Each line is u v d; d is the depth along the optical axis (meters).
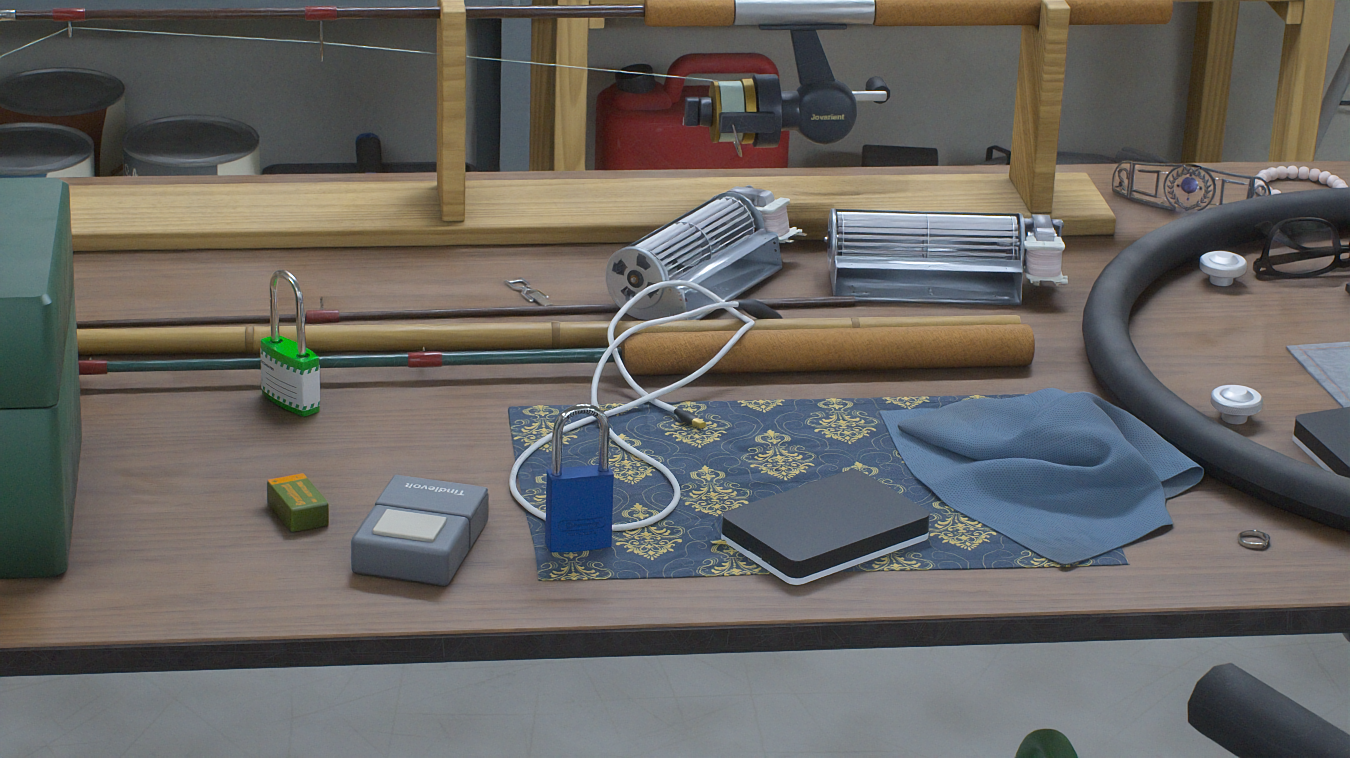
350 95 4.114
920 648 3.349
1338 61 4.270
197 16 2.359
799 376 2.222
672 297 2.272
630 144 3.877
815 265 2.407
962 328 2.235
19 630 1.859
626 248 2.277
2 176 3.679
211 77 4.080
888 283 2.371
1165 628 1.936
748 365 2.209
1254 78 4.265
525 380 2.200
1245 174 2.617
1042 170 2.461
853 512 1.994
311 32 4.070
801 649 1.980
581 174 2.563
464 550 1.951
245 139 3.809
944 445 2.107
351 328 2.226
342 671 3.263
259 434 2.107
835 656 3.327
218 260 2.375
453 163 2.397
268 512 2.006
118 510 2.001
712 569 1.956
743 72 3.908
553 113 3.719
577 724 3.184
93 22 4.028
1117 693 3.278
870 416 2.164
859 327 2.263
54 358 1.857
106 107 3.896
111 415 2.126
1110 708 3.250
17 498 1.888
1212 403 2.173
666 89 3.907
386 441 2.105
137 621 1.873
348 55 4.090
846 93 2.436
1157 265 2.376
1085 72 4.230
